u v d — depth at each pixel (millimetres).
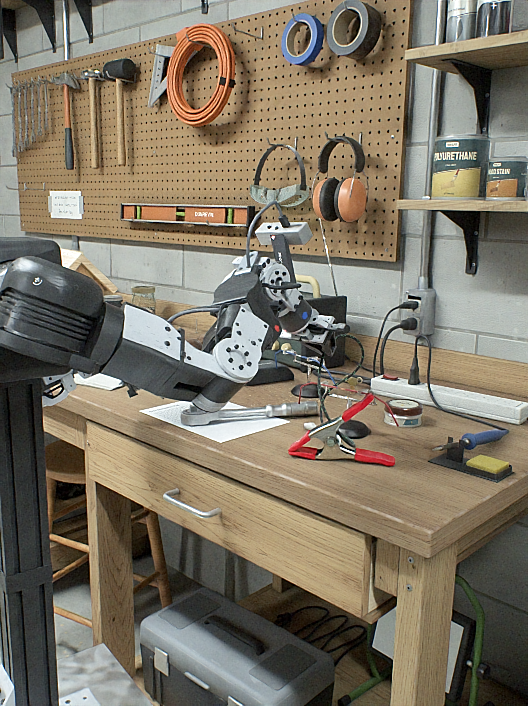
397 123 1563
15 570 926
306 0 1721
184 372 780
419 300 1570
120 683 1205
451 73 1484
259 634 1494
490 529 1124
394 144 1576
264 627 1518
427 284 1582
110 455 1363
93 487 1463
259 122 1854
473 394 1349
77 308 716
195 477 1181
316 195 1613
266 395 1440
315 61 1696
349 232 1700
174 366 773
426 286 1582
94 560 1506
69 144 2430
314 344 1127
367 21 1500
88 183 2466
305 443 1079
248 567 2197
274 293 984
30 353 704
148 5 2140
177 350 785
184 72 2031
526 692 1574
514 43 1185
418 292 1565
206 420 1237
